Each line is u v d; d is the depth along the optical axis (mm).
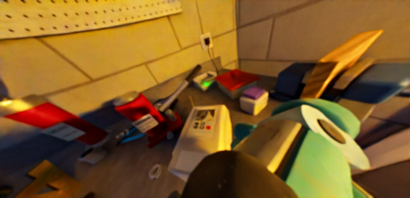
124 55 424
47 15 302
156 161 258
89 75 398
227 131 179
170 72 554
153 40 453
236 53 760
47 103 307
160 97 565
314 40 407
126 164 279
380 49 325
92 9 329
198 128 193
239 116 300
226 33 641
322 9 362
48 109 302
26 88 350
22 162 408
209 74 565
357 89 188
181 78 584
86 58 377
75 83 391
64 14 312
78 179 291
